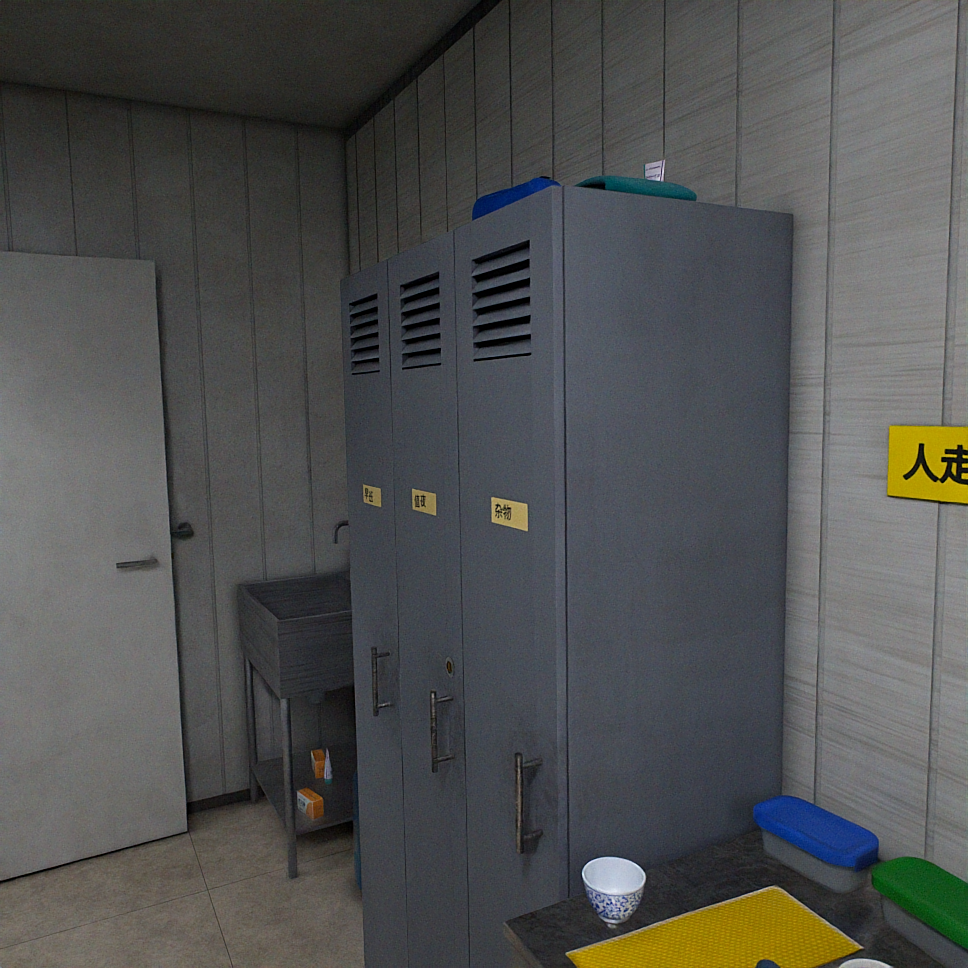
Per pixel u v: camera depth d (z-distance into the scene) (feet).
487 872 4.523
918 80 3.566
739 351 4.098
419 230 8.339
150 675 9.135
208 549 9.779
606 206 3.651
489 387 4.138
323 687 8.497
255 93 8.879
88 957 7.374
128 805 9.129
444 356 4.584
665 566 3.987
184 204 9.336
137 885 8.469
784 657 4.444
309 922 7.812
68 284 8.421
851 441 3.983
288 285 9.964
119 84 8.560
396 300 5.154
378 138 9.163
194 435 9.596
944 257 3.514
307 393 10.198
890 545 3.832
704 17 4.661
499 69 6.720
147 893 8.326
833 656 4.159
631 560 3.885
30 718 8.568
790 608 4.385
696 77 4.748
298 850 9.074
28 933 7.728
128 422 8.812
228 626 9.965
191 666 9.799
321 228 10.096
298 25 7.302
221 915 7.944
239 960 7.296
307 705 10.521
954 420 3.521
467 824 4.717
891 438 3.774
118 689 8.979
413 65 8.199
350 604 10.136
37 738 8.617
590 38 5.613
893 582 3.831
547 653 3.804
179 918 7.910
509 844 4.268
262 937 7.605
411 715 5.388
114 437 8.754
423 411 4.892
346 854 8.975
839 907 3.623
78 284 8.467
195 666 9.820
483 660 4.398
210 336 9.588
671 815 4.142
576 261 3.601
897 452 3.752
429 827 5.235
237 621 10.011
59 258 8.362
